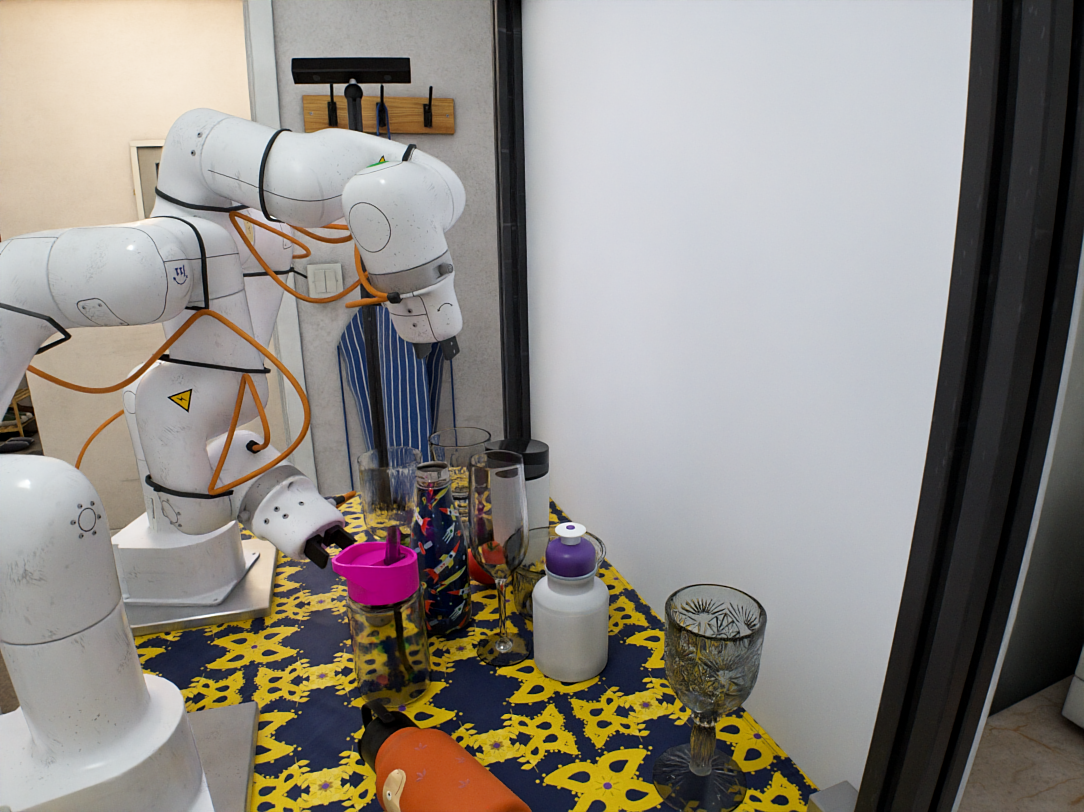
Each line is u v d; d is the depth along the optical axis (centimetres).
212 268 52.1
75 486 36.3
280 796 46.1
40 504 34.2
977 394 28.4
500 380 182.7
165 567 68.9
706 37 50.3
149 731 40.9
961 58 29.8
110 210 246.0
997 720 59.0
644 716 54.6
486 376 181.0
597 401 80.7
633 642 65.3
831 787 41.8
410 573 54.4
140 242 43.4
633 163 64.9
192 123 55.4
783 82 42.6
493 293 175.8
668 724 53.5
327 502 61.9
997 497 27.4
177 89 243.3
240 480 54.7
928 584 31.1
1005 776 52.1
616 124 67.5
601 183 72.8
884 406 37.6
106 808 36.9
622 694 57.5
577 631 57.5
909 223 34.4
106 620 38.2
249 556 80.7
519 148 97.6
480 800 37.4
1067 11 22.1
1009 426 26.5
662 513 66.8
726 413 53.9
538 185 93.6
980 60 25.2
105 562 38.4
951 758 32.5
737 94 47.5
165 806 40.1
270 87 144.1
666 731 52.7
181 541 69.8
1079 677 55.0
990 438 27.1
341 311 163.7
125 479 272.8
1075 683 55.3
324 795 46.4
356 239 53.1
